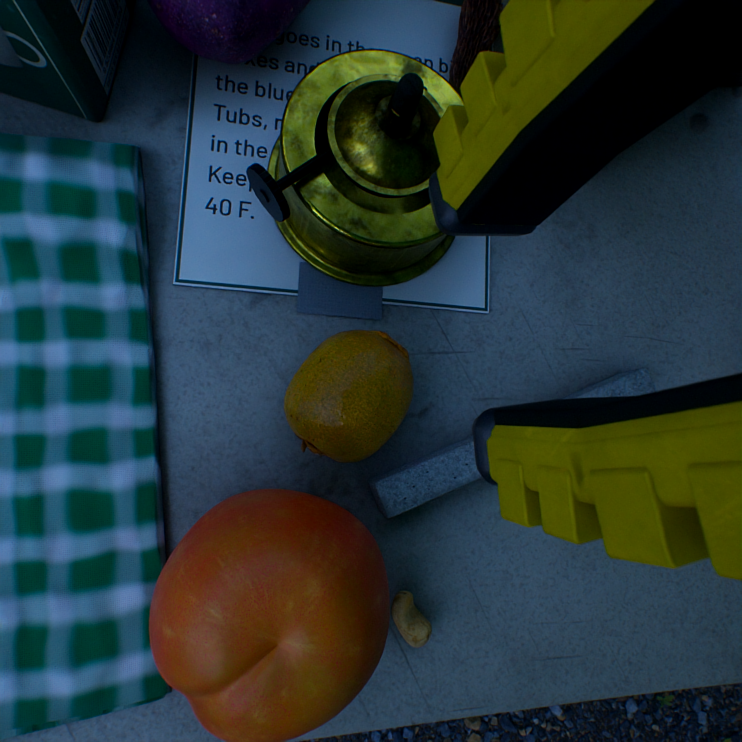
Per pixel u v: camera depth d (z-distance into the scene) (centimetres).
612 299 26.0
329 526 16.1
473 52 23.9
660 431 5.4
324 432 18.5
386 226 19.4
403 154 18.1
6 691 18.2
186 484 20.8
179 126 22.1
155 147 21.8
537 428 7.5
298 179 18.4
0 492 18.9
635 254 26.5
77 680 18.7
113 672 19.0
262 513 15.9
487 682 22.7
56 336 19.7
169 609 14.4
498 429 8.4
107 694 18.9
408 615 21.2
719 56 5.8
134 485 19.9
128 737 19.5
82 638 18.8
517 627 23.3
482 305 24.3
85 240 19.4
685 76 6.0
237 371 21.7
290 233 22.2
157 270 21.4
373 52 20.0
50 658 18.5
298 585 14.4
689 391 5.2
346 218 19.1
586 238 26.0
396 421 19.4
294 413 18.9
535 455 7.4
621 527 5.9
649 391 24.0
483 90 7.6
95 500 19.5
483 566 23.2
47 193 18.8
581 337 25.4
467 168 8.3
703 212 27.7
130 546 19.7
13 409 19.2
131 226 20.0
